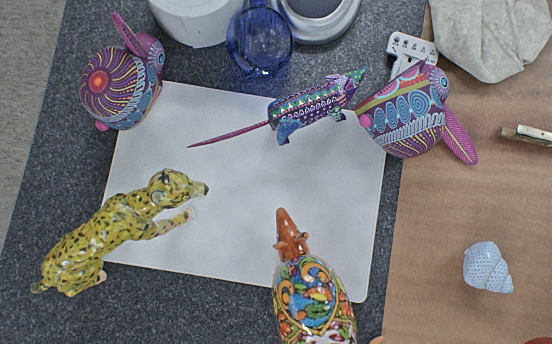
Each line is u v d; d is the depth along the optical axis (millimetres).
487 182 885
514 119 903
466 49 883
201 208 876
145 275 862
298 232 816
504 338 843
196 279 861
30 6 1982
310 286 746
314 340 746
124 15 939
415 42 911
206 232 869
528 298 853
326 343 748
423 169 889
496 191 882
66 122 907
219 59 925
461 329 845
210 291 857
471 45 879
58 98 914
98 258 753
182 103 908
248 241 867
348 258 861
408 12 938
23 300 857
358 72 849
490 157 892
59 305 855
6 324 851
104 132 904
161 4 829
